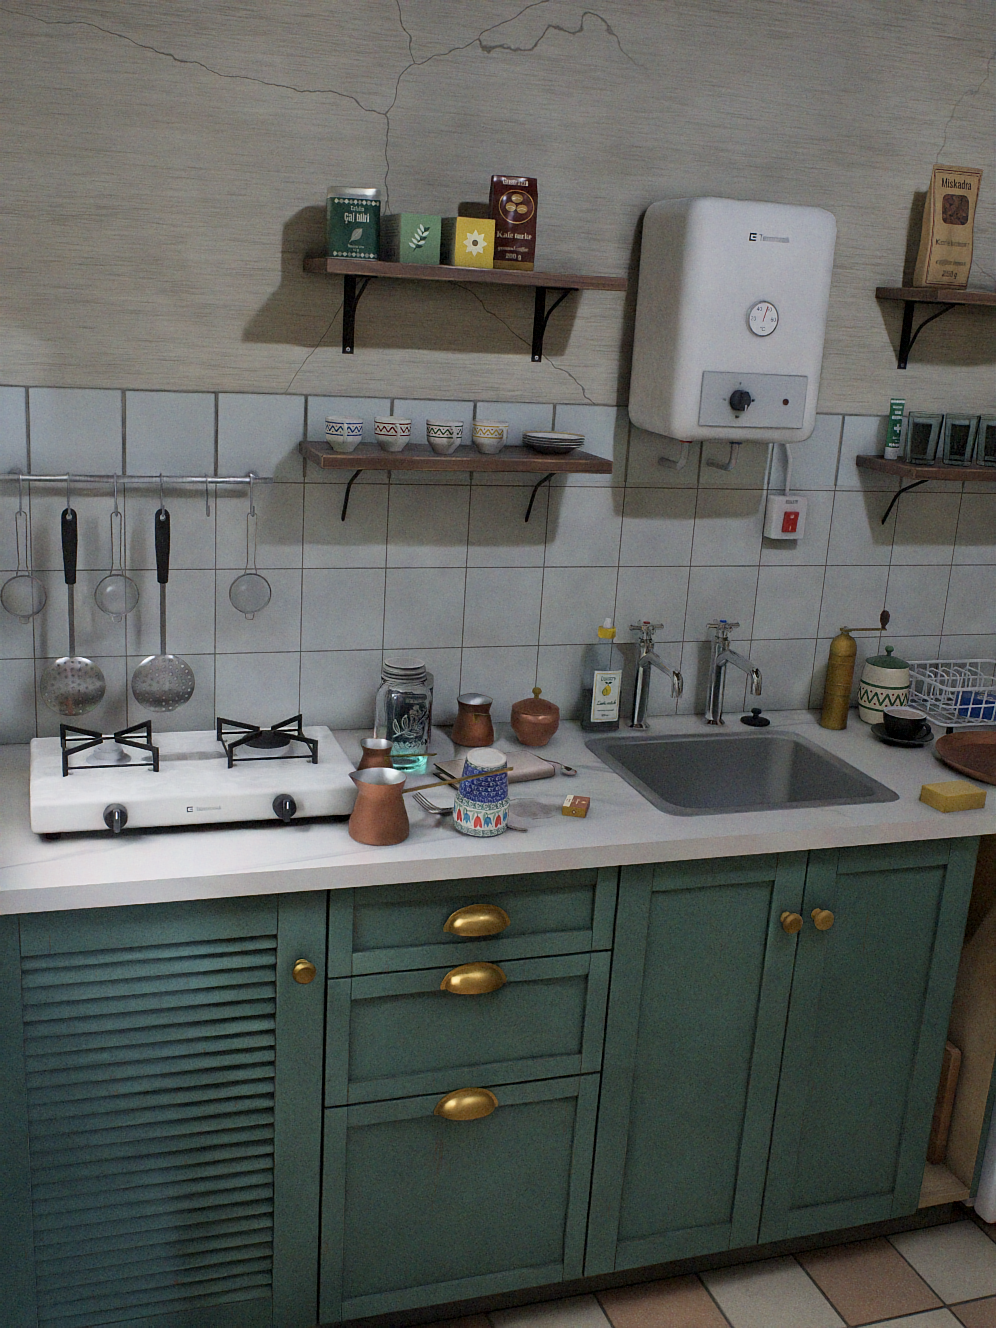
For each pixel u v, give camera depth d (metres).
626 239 2.419
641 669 2.572
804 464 2.650
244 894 1.880
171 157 2.148
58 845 1.921
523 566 2.521
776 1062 2.288
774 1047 2.278
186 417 2.260
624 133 2.366
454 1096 2.096
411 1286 2.185
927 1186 2.555
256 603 2.303
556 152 2.338
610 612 2.603
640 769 2.542
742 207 2.228
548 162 2.338
